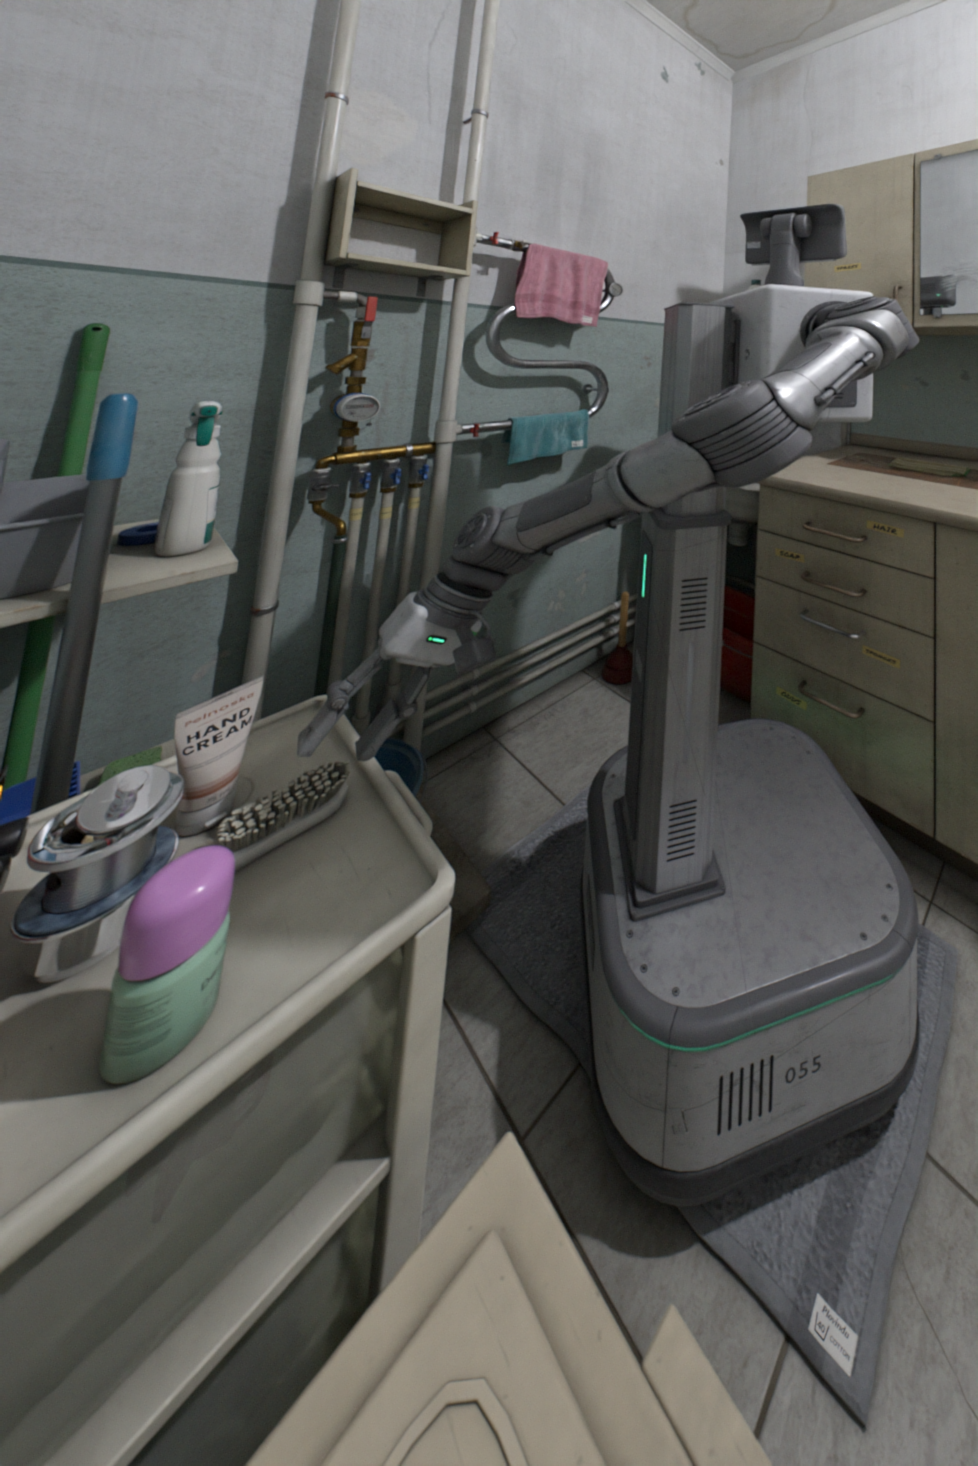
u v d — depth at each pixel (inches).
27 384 29.01
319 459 37.90
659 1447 9.55
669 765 27.11
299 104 39.32
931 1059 26.42
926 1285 20.08
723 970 23.62
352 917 13.53
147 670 32.28
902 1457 16.91
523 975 29.46
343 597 38.53
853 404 29.52
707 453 15.85
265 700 36.71
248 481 36.33
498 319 47.96
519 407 53.24
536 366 51.03
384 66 44.10
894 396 63.15
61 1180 9.00
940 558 37.59
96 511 19.92
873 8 68.42
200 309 34.66
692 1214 21.42
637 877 26.91
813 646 42.81
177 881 11.38
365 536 41.92
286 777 17.84
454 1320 10.56
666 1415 9.89
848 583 41.61
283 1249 11.52
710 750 28.09
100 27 31.55
